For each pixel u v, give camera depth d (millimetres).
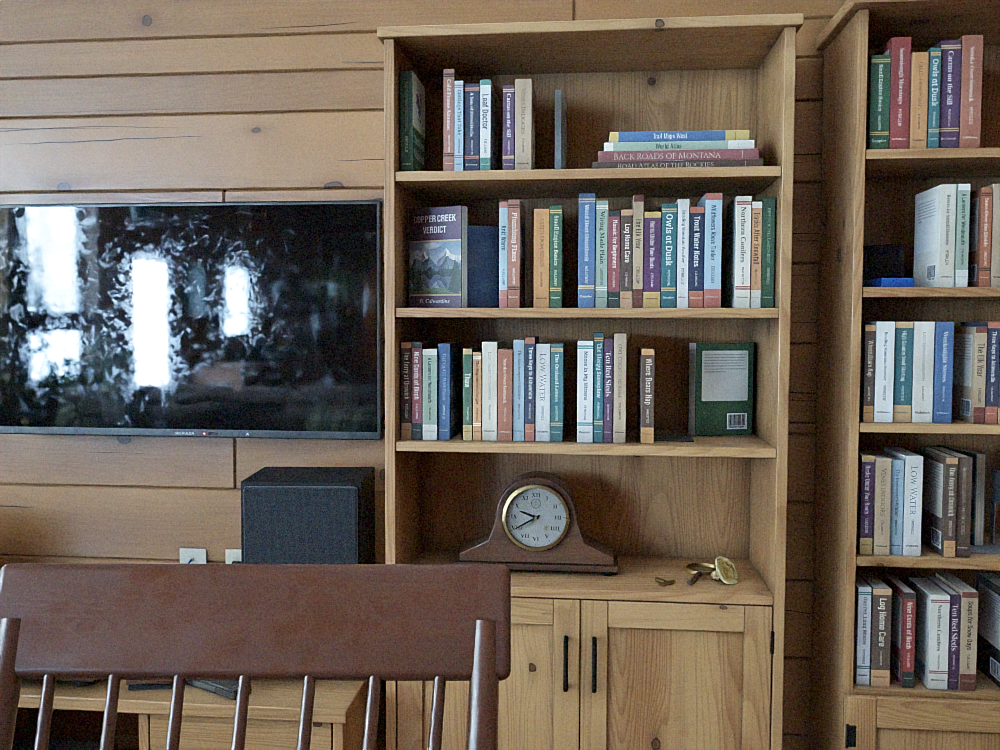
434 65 2073
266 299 2185
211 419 2215
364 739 888
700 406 2029
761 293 1868
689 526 2157
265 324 2189
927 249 1913
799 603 2173
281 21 2235
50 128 2311
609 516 2176
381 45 2212
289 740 1855
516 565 2015
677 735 1899
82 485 2356
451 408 1976
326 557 1953
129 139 2290
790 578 2172
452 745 1951
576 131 2139
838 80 1973
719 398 2038
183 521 2328
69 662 913
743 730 1876
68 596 937
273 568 949
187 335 2211
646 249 1888
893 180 2092
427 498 2221
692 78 2105
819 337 2119
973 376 1857
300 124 2242
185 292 2206
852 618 1885
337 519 1949
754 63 2049
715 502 2148
